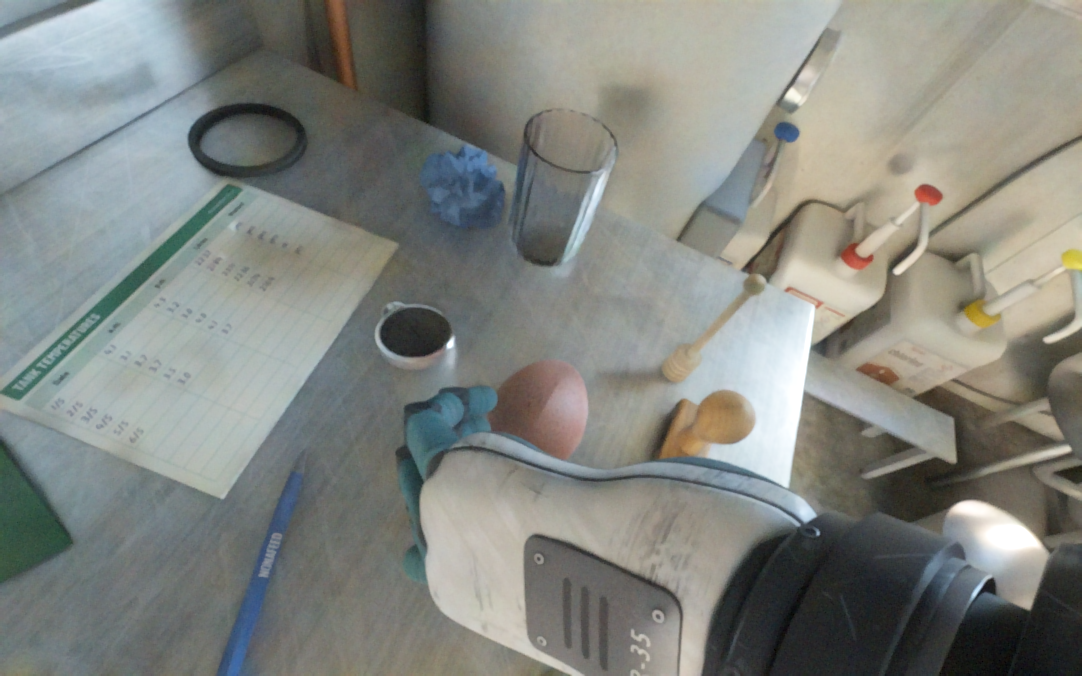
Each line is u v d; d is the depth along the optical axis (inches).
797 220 48.90
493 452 5.19
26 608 8.70
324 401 11.64
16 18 11.94
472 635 9.74
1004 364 57.49
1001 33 36.60
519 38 18.00
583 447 12.25
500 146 22.21
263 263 13.12
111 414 10.48
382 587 9.88
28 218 12.70
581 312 14.45
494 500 4.87
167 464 10.18
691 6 15.76
